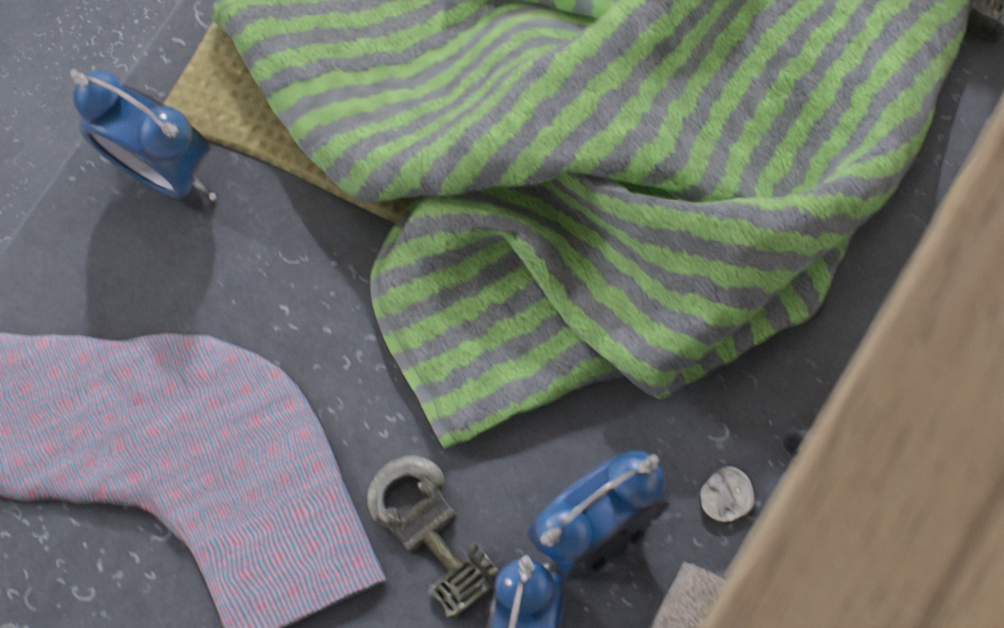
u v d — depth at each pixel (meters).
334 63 0.837
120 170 0.848
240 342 0.823
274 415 0.804
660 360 0.780
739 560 0.275
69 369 0.811
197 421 0.804
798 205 0.772
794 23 0.837
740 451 0.806
